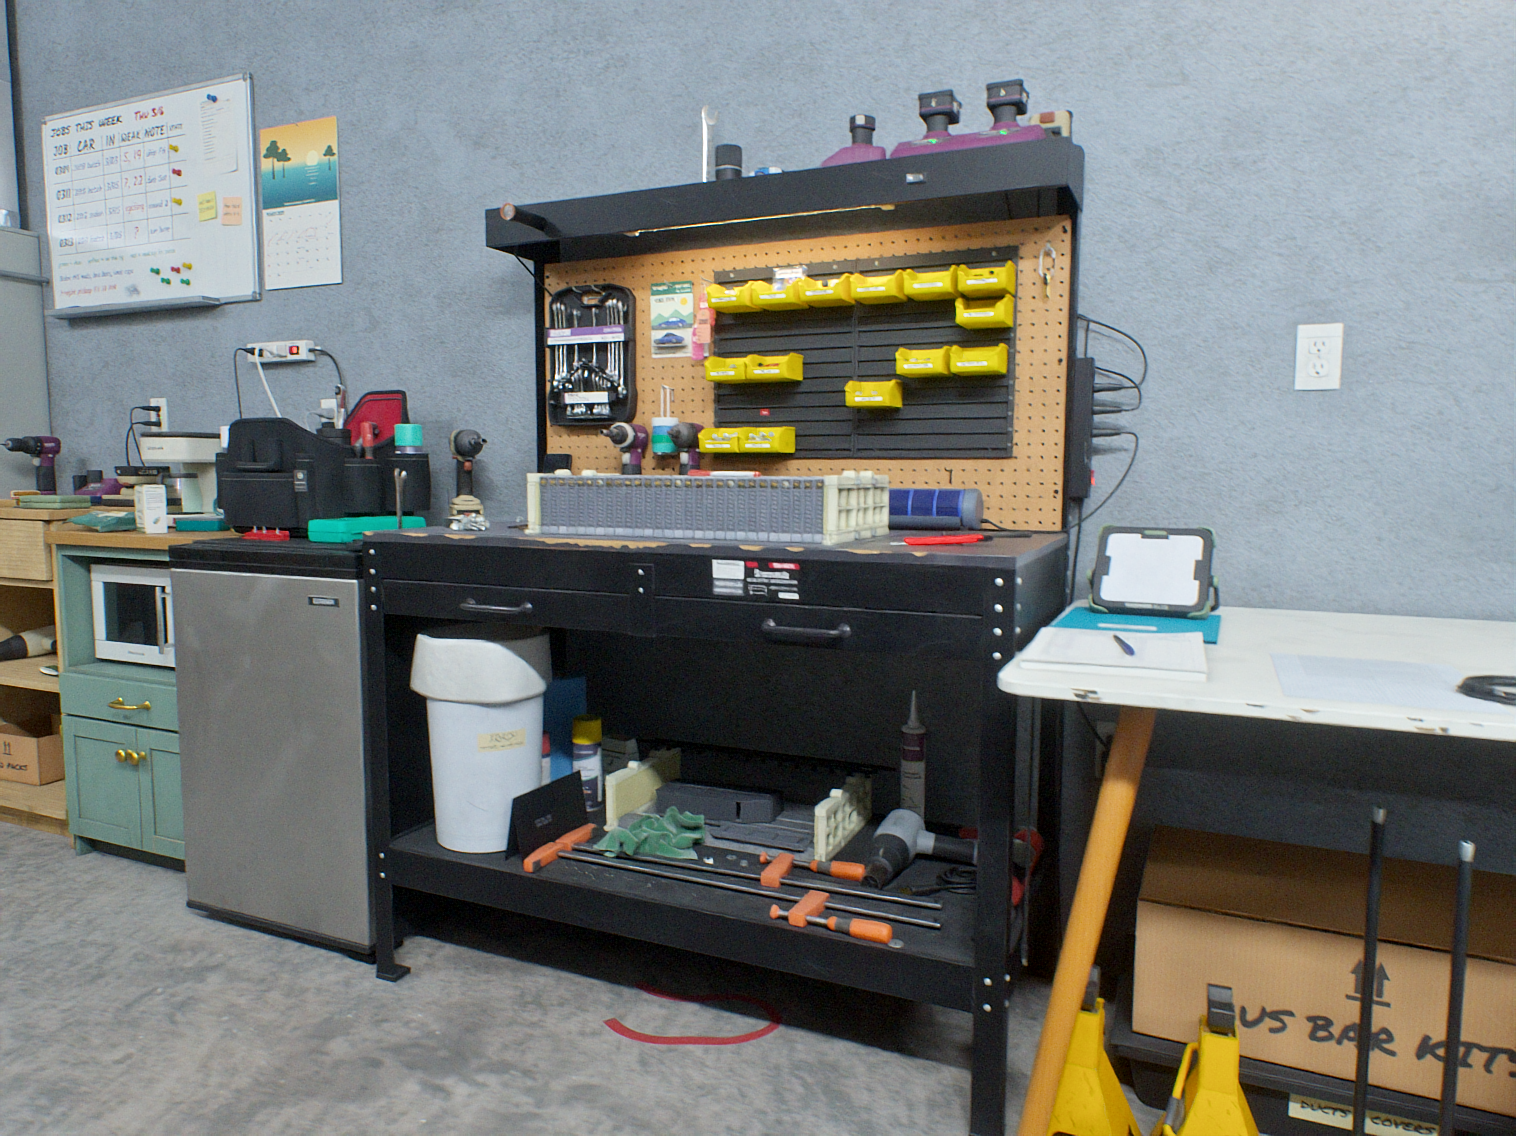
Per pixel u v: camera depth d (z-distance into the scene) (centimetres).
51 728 319.5
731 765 235.9
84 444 321.5
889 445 207.4
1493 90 166.7
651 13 227.7
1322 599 183.2
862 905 169.6
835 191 188.4
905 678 216.8
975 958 150.5
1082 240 194.6
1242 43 180.8
